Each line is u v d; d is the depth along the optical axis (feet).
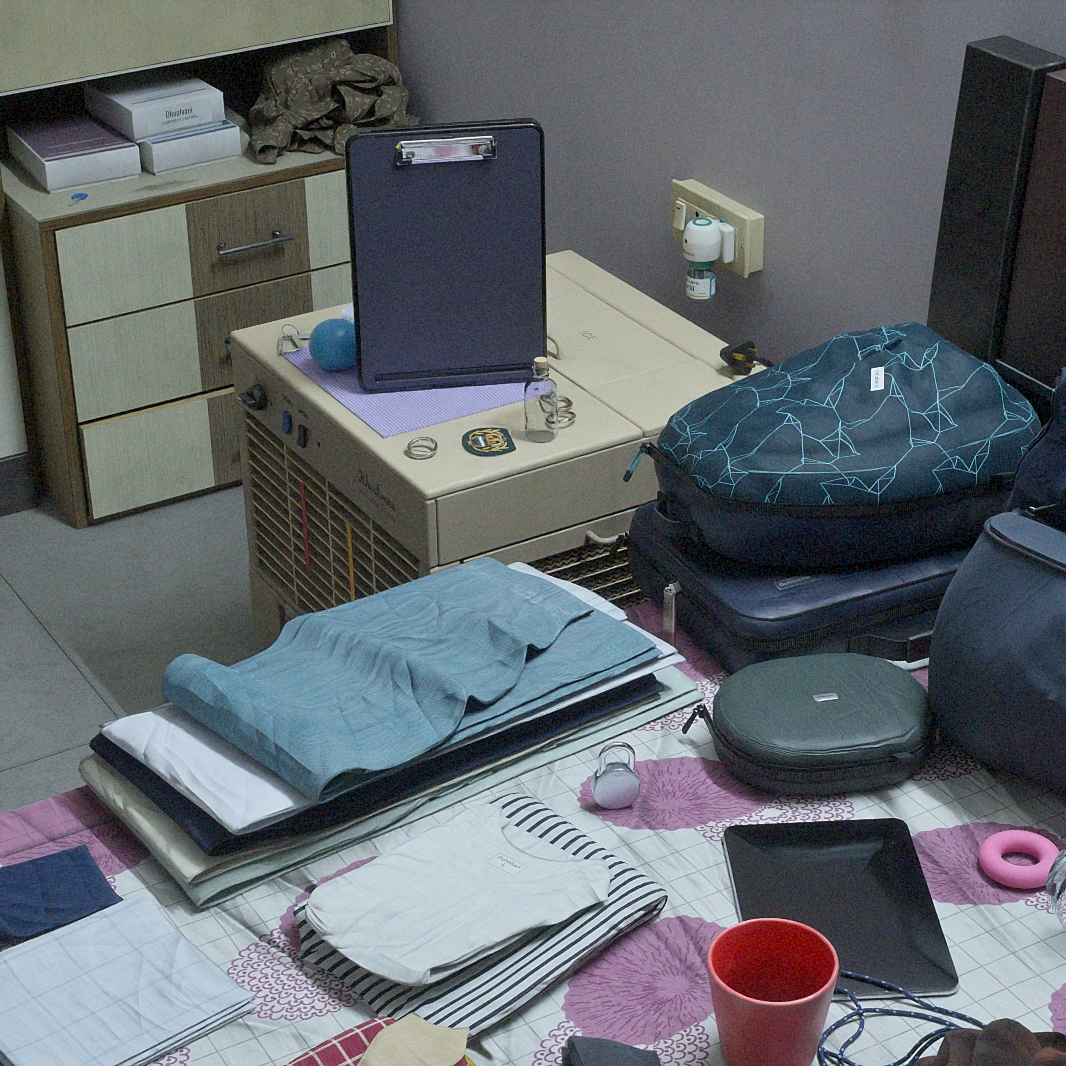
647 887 6.790
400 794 7.248
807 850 7.048
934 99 8.911
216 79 13.426
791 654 7.830
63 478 12.320
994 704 7.092
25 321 12.161
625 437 9.138
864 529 7.852
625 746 7.189
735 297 10.467
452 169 9.045
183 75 12.373
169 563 12.018
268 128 12.399
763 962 6.342
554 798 7.349
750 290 10.348
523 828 7.091
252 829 6.850
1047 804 7.285
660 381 9.555
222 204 11.987
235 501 12.603
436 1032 6.137
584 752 7.571
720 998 6.098
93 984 6.541
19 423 12.352
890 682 7.536
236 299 12.263
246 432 10.217
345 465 9.331
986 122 8.301
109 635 11.402
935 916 6.763
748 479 7.785
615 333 9.988
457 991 6.479
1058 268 8.178
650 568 8.300
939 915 6.811
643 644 7.763
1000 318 8.481
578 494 9.130
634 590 9.546
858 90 9.302
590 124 11.160
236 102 13.059
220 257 12.109
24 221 11.711
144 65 11.880
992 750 7.212
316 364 9.723
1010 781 7.396
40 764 10.438
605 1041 6.203
